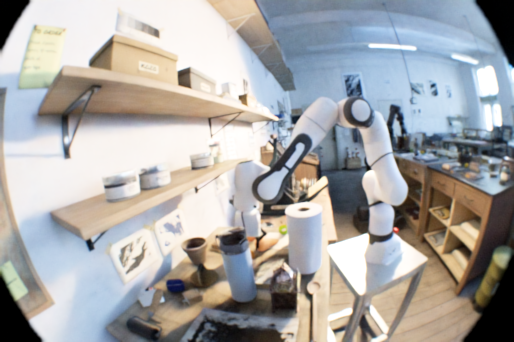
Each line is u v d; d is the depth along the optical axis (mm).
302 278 593
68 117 369
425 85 4694
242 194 711
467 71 3363
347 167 5811
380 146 613
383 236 653
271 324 392
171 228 784
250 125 1997
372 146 633
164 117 807
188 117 988
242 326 394
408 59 4731
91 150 457
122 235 535
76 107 336
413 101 2604
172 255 760
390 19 2430
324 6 2928
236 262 475
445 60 4031
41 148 282
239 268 478
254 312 464
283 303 441
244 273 484
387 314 893
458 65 3799
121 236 530
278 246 839
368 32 3820
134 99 464
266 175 613
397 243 664
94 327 289
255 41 2075
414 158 1878
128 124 610
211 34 1259
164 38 775
